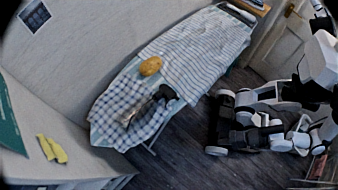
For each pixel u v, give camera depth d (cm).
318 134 51.6
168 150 145.3
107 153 90.9
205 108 161.5
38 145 25.8
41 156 24.0
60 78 53.6
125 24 63.8
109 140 61.2
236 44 82.7
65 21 39.1
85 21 46.0
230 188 134.5
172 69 74.2
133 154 142.2
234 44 82.6
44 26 33.4
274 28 120.3
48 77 47.7
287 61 134.8
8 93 22.8
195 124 155.2
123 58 80.7
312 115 139.6
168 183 134.7
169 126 153.3
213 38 83.2
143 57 75.7
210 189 134.0
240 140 62.2
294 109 74.1
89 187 63.3
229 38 84.3
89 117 64.2
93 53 60.9
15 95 28.2
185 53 78.0
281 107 76.9
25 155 18.5
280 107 77.3
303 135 55.4
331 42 38.5
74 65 56.1
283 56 135.0
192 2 90.0
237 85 173.3
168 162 141.5
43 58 40.8
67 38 44.6
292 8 89.5
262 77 180.2
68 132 54.8
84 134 78.2
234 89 171.2
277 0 89.4
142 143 143.2
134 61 74.9
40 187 25.9
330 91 44.7
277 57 142.0
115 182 94.6
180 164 141.4
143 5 62.8
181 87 71.1
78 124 84.1
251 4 94.1
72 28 43.5
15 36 25.9
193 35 82.9
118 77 71.5
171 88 67.4
